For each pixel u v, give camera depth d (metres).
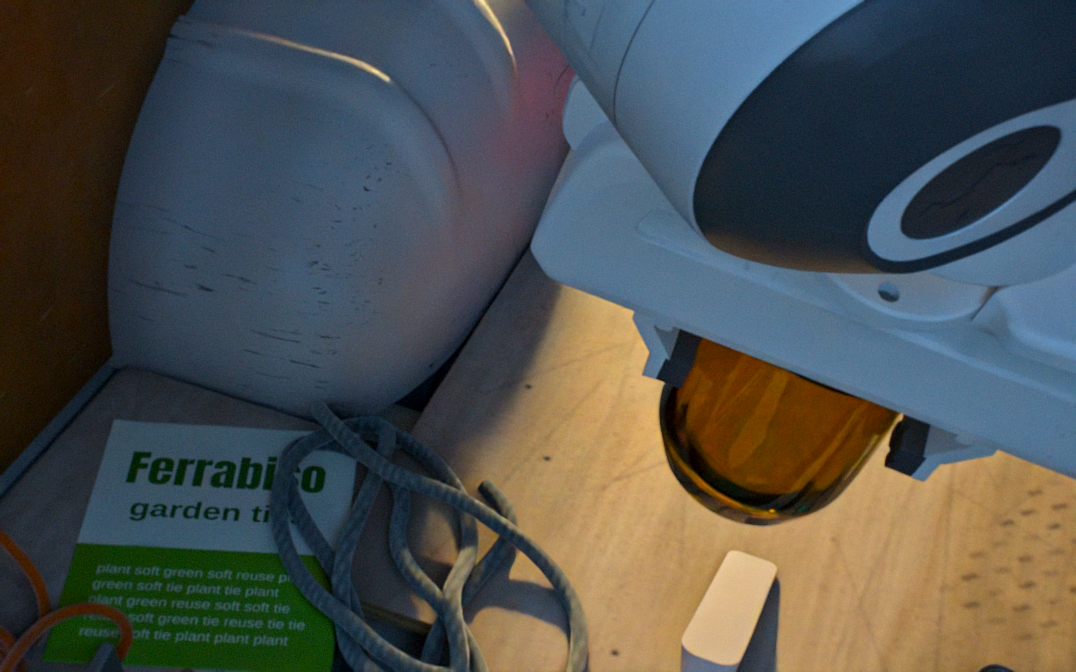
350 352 1.038
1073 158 0.297
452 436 1.047
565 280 0.496
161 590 0.924
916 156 0.266
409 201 1.044
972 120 0.262
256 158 1.028
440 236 1.070
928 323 0.439
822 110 0.261
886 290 0.444
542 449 1.045
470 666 0.883
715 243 0.301
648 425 1.072
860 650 0.933
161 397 1.053
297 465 0.991
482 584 0.949
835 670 0.920
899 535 1.010
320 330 1.028
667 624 0.937
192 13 1.078
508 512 0.983
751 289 0.470
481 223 1.118
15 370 0.976
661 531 0.995
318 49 1.055
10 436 0.987
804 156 0.267
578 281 0.493
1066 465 0.489
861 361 0.480
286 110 1.036
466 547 0.951
